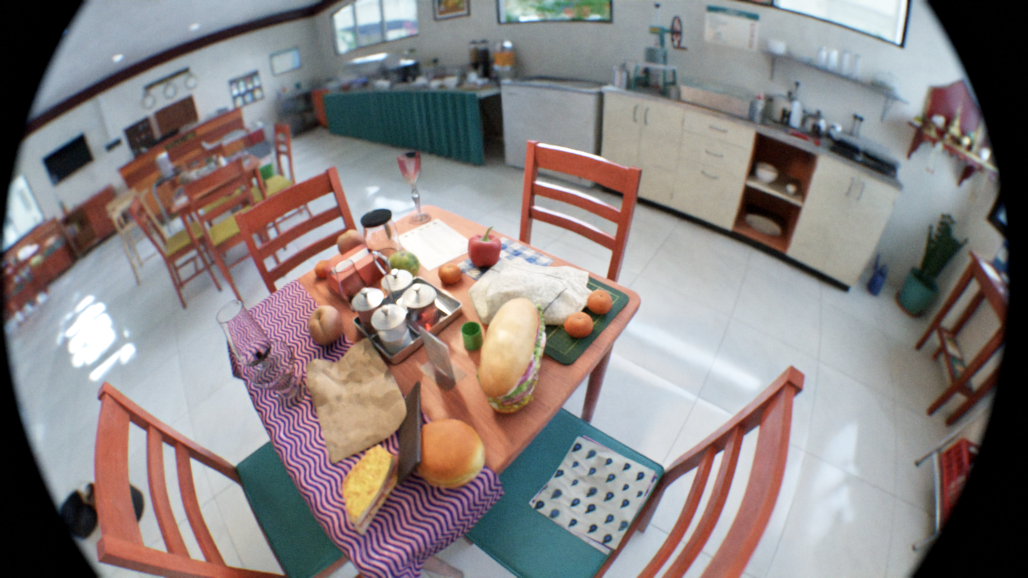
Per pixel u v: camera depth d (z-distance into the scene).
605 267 2.063
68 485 0.712
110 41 1.673
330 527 0.391
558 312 0.697
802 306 1.661
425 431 0.473
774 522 0.825
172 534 0.316
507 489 0.710
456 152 3.472
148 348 1.618
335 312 0.668
